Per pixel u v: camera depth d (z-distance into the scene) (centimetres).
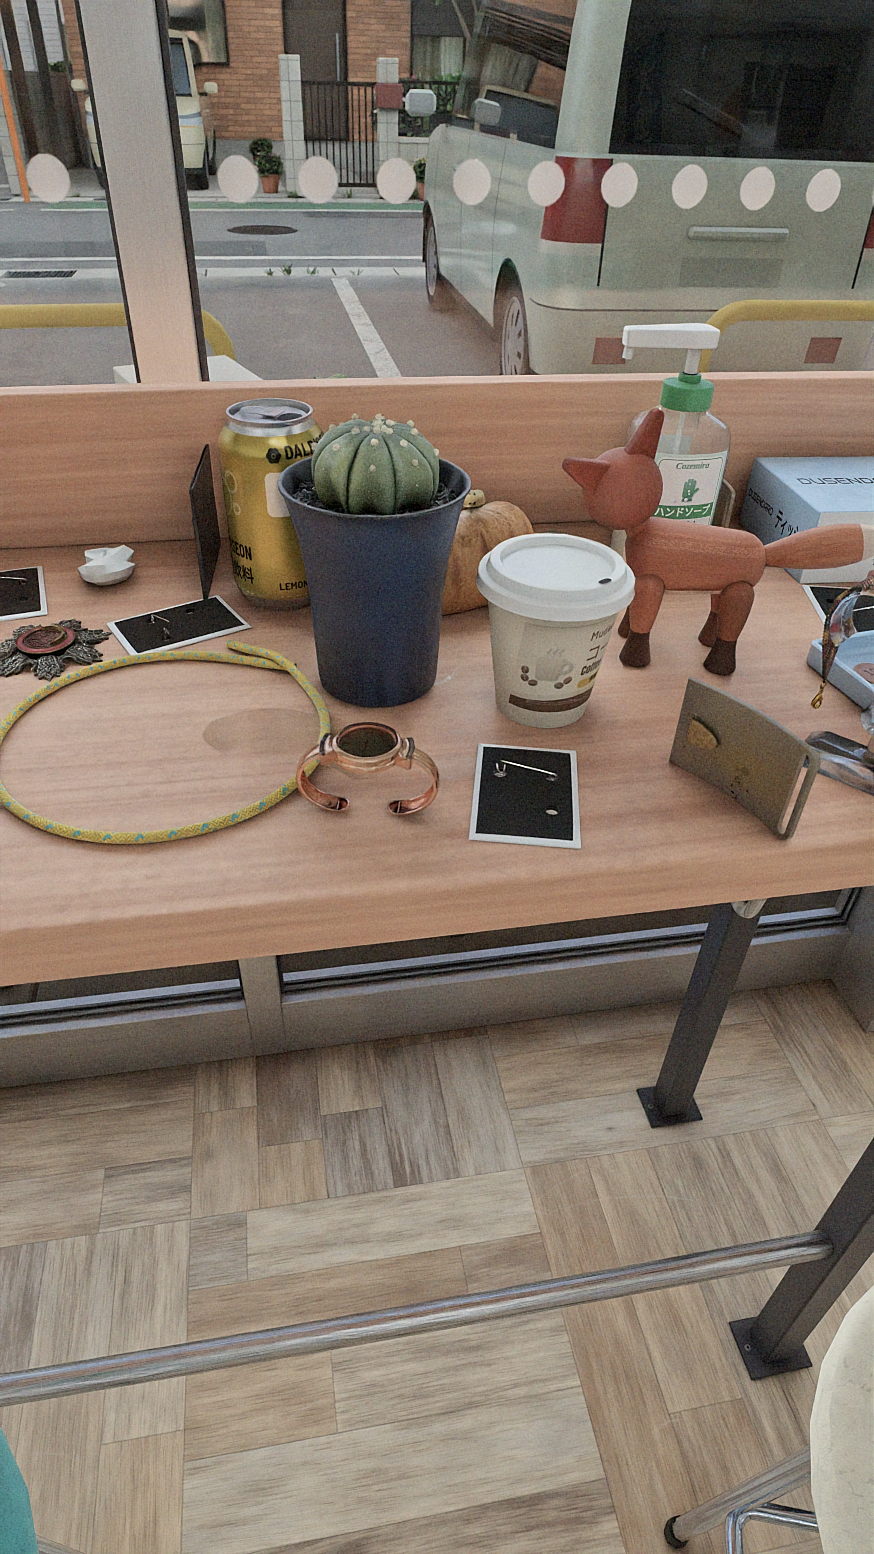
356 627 47.1
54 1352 104.0
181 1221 116.5
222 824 42.0
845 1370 49.4
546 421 67.2
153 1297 109.1
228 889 39.2
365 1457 96.8
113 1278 110.7
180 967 149.8
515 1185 121.6
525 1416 100.2
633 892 42.1
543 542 48.4
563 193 315.4
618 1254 114.7
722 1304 110.1
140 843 41.2
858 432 72.1
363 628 47.0
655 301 337.0
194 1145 124.9
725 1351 105.9
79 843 41.2
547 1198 120.3
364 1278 111.6
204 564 59.1
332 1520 92.4
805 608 61.9
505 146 377.9
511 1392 102.1
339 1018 134.2
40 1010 127.0
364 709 50.6
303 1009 131.4
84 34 62.2
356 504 43.5
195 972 149.0
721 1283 112.1
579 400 66.6
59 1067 130.1
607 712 51.0
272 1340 79.5
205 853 40.9
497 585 44.8
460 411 65.6
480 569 46.3
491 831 42.4
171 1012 128.1
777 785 42.0
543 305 338.9
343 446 42.8
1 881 39.2
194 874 39.9
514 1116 129.8
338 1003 131.9
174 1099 130.5
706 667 54.8
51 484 63.8
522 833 42.4
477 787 45.0
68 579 62.5
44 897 38.5
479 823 42.8
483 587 45.5
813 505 62.4
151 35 61.4
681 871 41.8
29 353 472.3
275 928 39.4
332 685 50.7
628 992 143.1
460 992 135.4
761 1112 131.2
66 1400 100.2
